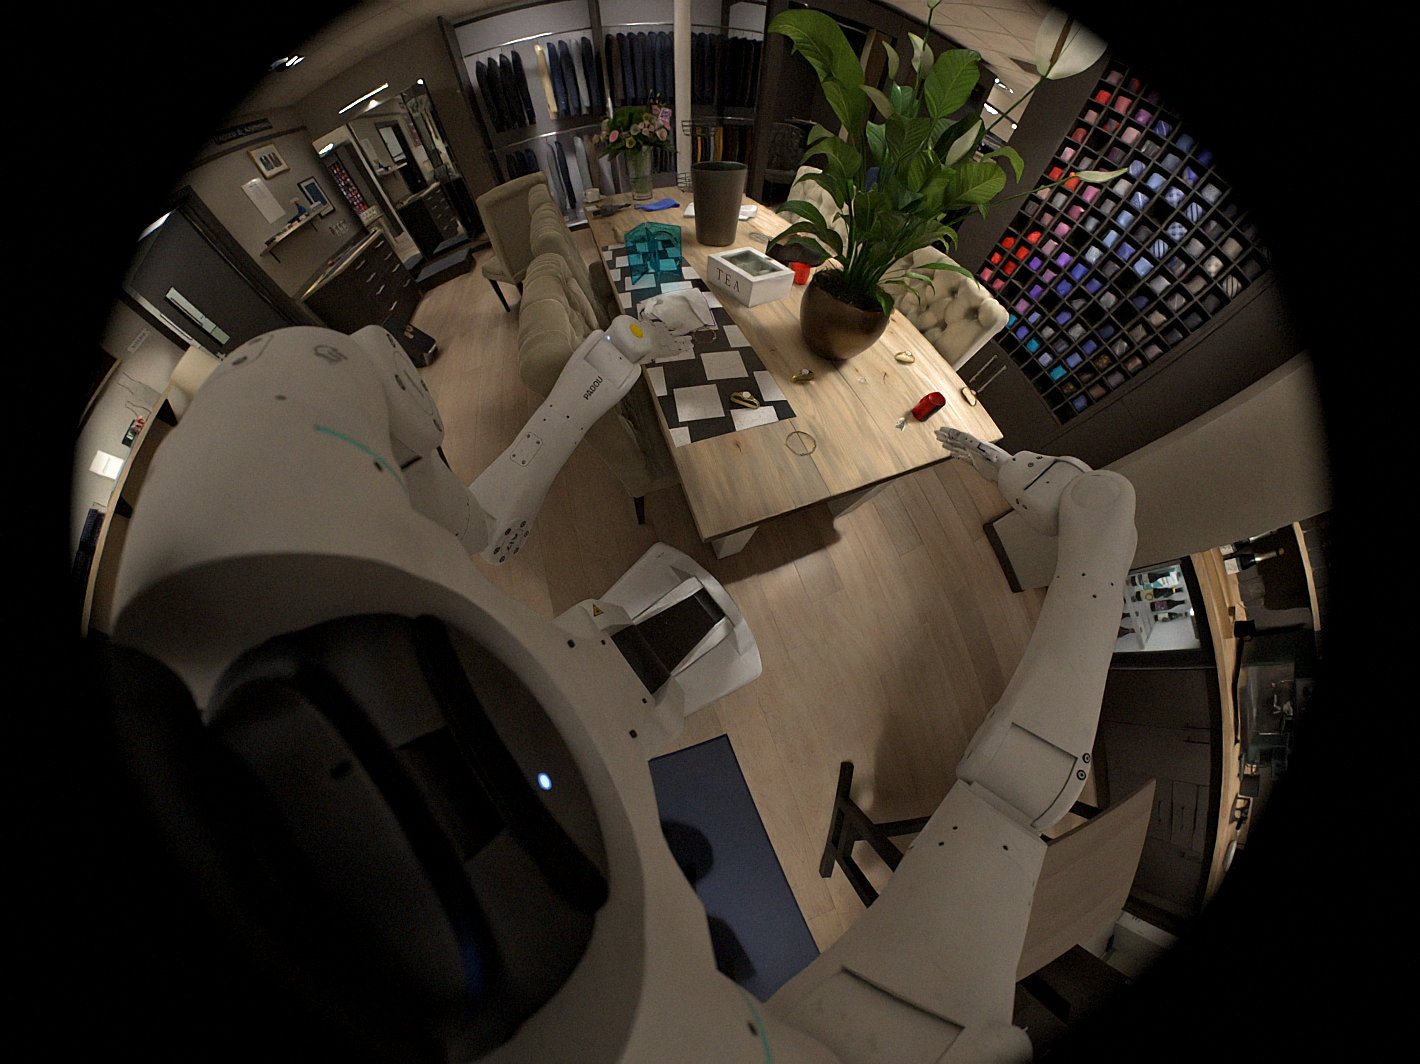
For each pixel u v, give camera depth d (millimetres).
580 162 1862
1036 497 254
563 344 423
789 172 2537
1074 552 187
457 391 1651
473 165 1650
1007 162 572
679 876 73
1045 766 115
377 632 62
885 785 952
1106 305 561
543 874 50
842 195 355
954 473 1482
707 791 962
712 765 1001
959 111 1223
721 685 787
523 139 1613
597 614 322
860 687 1108
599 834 72
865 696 1094
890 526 1359
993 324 582
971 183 211
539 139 1679
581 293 661
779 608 1225
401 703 56
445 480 211
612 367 382
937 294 694
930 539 1338
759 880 811
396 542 66
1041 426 1119
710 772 990
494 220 1098
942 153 231
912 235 352
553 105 1241
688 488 559
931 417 644
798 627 1198
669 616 606
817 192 884
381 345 104
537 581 1244
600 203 1188
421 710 60
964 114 1210
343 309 1345
